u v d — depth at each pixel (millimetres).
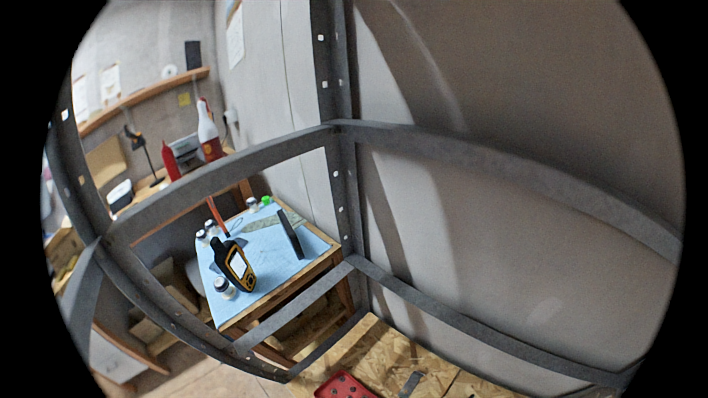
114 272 73
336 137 298
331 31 209
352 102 270
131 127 481
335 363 426
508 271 204
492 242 210
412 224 300
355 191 340
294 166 508
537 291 176
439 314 292
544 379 177
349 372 401
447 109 183
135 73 370
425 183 250
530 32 81
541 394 184
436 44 151
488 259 223
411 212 290
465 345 337
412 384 353
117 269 81
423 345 482
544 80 97
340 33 202
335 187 337
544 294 167
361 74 234
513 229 182
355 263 415
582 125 86
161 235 801
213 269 405
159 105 593
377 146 278
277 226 563
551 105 103
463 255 252
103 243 68
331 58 235
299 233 533
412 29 157
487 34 111
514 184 164
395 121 237
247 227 558
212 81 804
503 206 183
